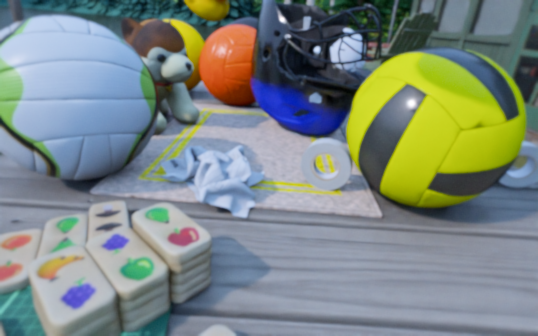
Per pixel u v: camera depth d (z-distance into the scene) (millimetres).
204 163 418
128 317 240
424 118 347
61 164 385
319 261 342
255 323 266
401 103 361
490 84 344
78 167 398
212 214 412
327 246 366
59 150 370
